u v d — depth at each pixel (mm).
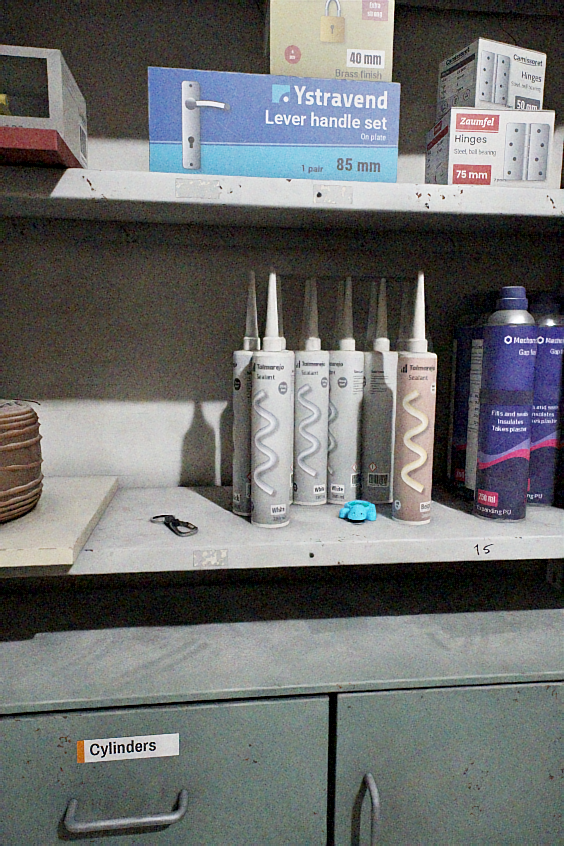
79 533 666
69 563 625
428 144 760
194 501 877
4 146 567
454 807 749
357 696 714
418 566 1051
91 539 708
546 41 960
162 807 702
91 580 985
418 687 721
